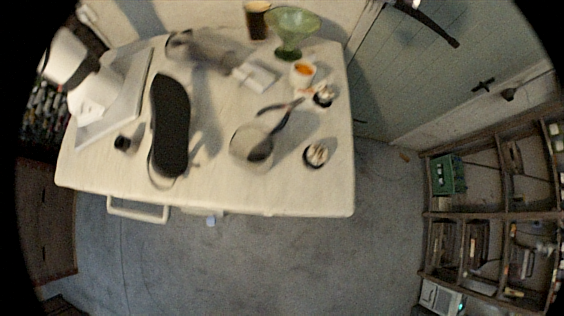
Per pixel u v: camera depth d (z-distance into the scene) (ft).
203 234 3.387
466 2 0.504
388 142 4.592
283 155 1.052
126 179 0.820
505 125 1.757
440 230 3.763
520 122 1.369
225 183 0.963
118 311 2.374
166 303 2.871
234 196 0.963
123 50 0.896
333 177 1.092
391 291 4.007
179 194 0.897
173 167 0.683
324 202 1.057
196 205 0.926
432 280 3.548
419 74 1.783
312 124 1.120
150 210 3.178
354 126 3.884
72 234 2.220
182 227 3.306
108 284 2.467
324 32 1.470
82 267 2.237
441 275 4.179
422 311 3.618
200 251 3.312
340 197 1.081
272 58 1.154
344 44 1.608
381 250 4.115
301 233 3.801
